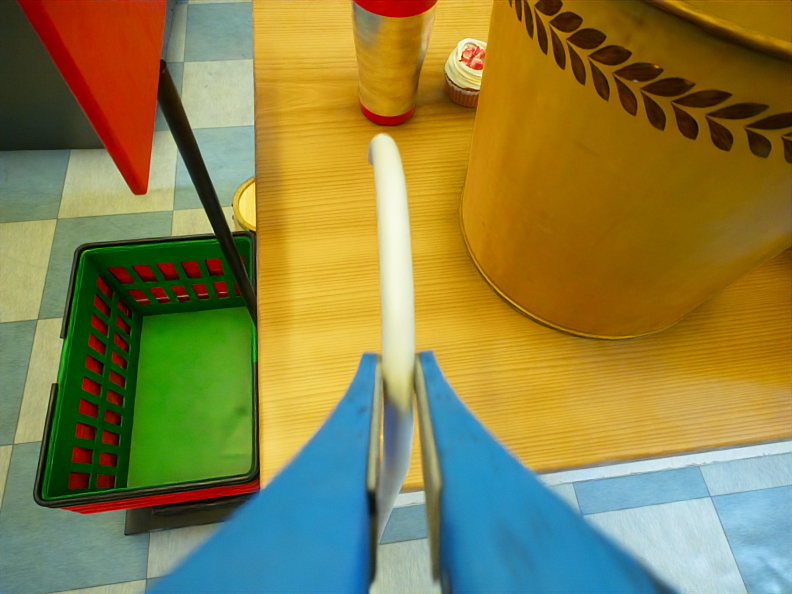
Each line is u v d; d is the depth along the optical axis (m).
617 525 1.144
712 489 1.191
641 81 0.252
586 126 0.293
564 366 0.470
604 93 0.270
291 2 0.687
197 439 1.034
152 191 1.492
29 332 1.278
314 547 0.060
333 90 0.616
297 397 0.445
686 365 0.477
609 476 1.016
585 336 0.480
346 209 0.538
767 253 0.350
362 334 0.474
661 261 0.353
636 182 0.300
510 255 0.442
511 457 0.080
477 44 0.596
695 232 0.318
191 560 0.059
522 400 0.454
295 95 0.609
